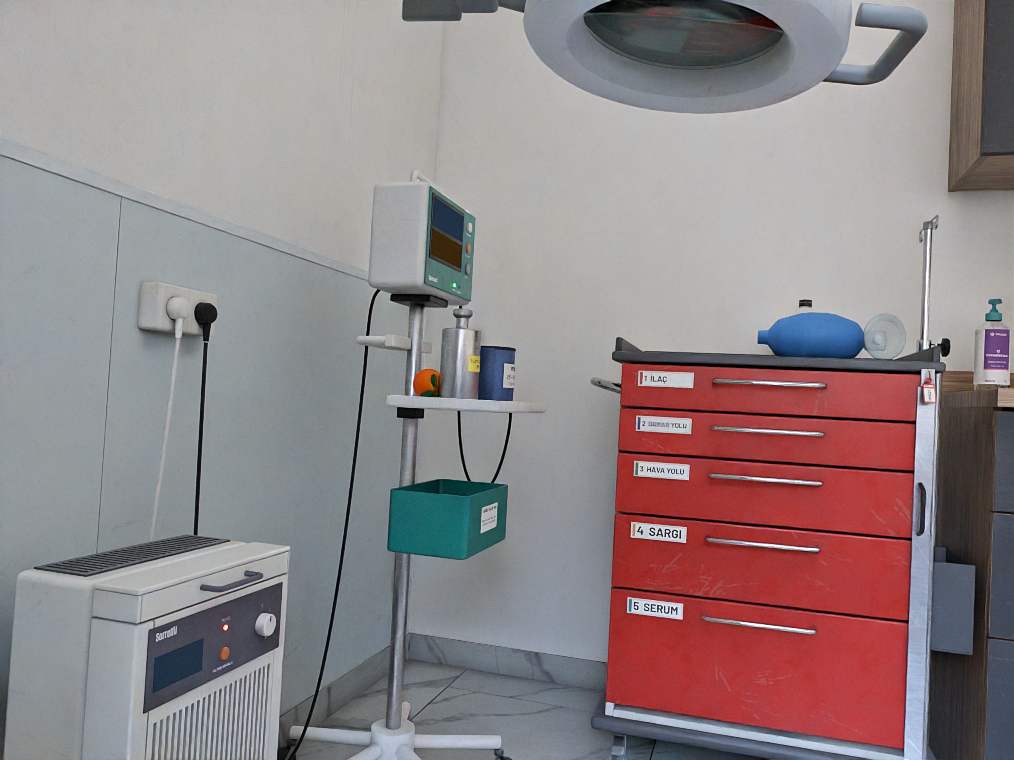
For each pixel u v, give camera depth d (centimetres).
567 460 232.3
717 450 168.2
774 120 219.2
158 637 101.8
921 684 154.7
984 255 202.2
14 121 108.4
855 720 158.4
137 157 130.0
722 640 166.2
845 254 212.2
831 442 161.9
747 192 220.5
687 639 168.2
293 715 181.5
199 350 146.2
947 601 159.2
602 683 225.6
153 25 132.2
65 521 119.0
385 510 224.4
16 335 109.8
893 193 209.3
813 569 161.8
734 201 221.4
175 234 138.9
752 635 164.6
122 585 100.3
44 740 101.9
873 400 160.1
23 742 102.9
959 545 179.0
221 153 150.2
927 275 186.1
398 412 162.3
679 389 171.0
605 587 227.3
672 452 170.8
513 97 242.6
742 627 165.2
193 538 131.9
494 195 242.9
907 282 207.3
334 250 191.7
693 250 224.2
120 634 99.1
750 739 165.3
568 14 48.0
